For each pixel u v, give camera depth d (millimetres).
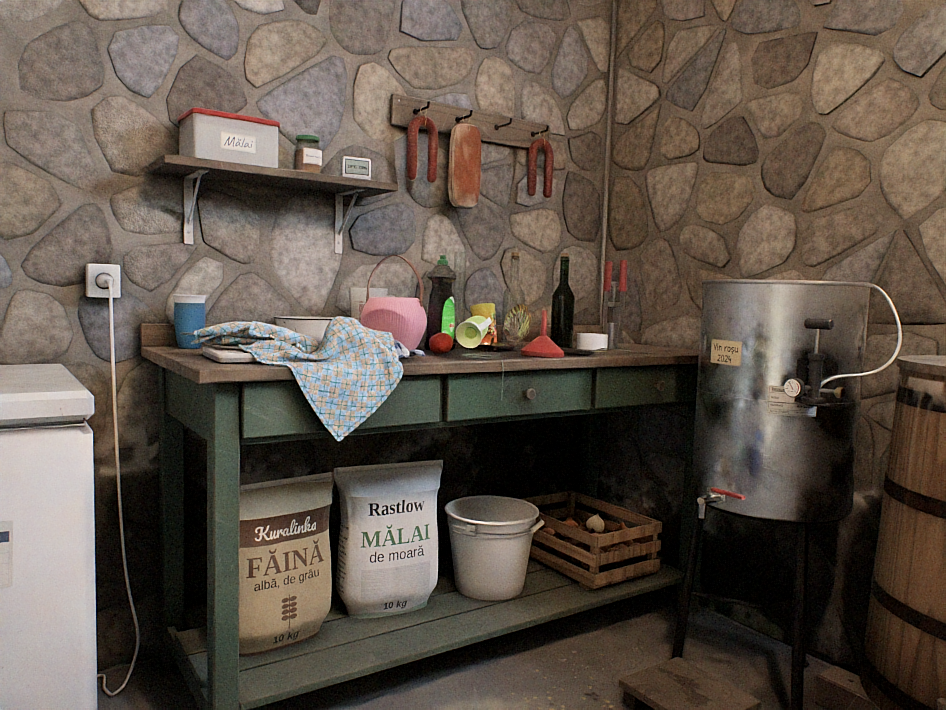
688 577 2042
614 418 2819
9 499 1280
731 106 2354
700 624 2352
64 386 1382
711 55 2409
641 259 2686
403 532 2009
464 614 2053
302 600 1824
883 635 1487
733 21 2333
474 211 2495
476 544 2115
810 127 2131
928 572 1380
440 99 2378
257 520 1738
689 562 2038
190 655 1777
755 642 2239
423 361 1746
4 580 1287
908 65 1900
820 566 2138
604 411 2117
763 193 2271
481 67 2460
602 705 1865
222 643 1540
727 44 2366
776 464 1747
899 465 1480
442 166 2408
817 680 1622
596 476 2827
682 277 2541
